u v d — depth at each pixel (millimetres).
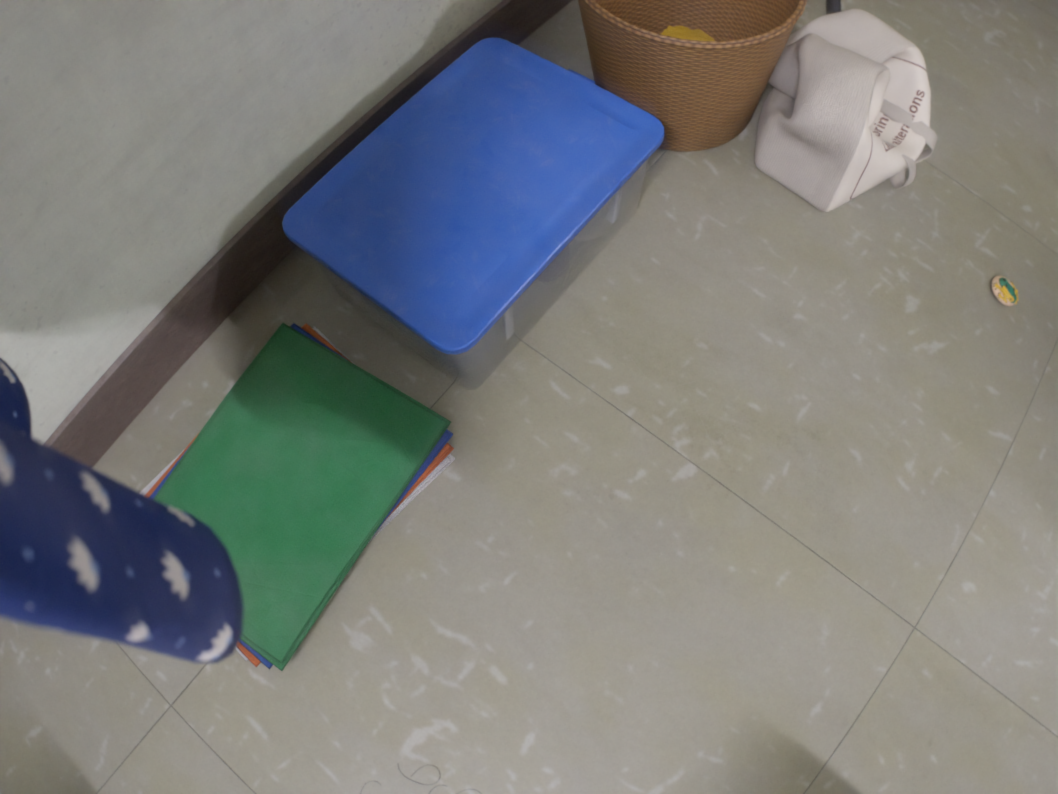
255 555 871
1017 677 772
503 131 905
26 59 570
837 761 764
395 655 850
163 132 763
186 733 825
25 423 476
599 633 844
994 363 924
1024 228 999
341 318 1014
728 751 782
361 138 1030
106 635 319
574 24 1194
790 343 956
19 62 566
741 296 985
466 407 955
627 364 961
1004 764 734
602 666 830
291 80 871
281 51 828
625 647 835
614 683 821
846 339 952
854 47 971
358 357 991
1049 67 1125
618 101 912
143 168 771
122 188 763
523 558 882
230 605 418
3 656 869
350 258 854
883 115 1033
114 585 324
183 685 848
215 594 408
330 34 871
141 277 866
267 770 806
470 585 874
